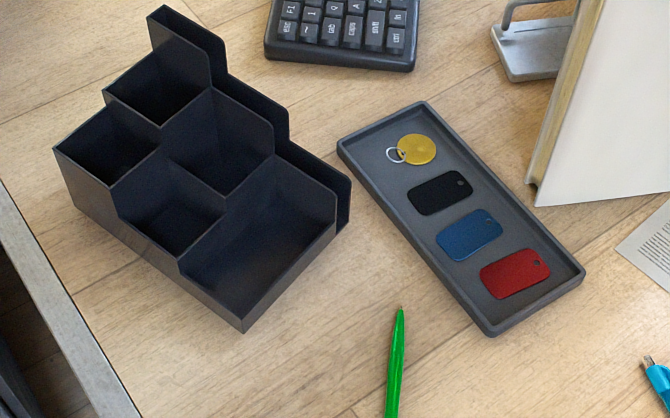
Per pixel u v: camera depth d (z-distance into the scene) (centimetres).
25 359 144.1
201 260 58.7
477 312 56.5
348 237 61.7
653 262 60.6
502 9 77.0
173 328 57.1
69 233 61.6
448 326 57.4
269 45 71.1
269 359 55.8
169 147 58.4
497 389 54.7
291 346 56.3
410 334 57.0
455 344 56.6
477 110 69.4
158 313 57.7
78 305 58.0
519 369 55.5
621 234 62.1
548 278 59.3
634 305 58.5
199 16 75.9
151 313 57.7
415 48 72.0
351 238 61.6
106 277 59.4
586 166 60.0
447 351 56.3
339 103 69.7
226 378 54.9
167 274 59.0
